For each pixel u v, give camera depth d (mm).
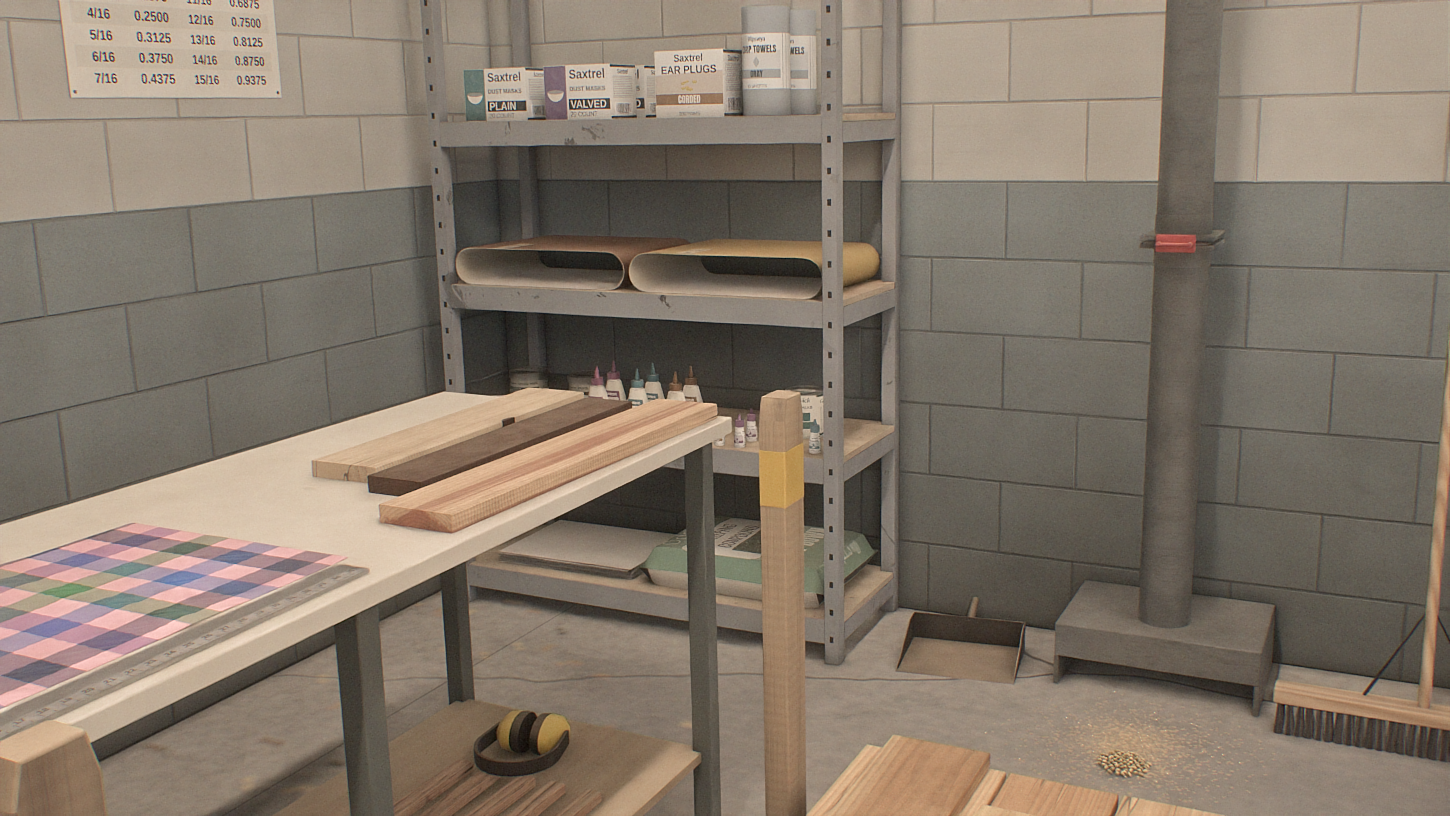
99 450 3015
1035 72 3453
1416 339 3187
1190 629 3294
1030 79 3462
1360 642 3378
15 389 2820
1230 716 3185
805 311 3365
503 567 3977
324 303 3608
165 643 1449
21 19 2769
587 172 4101
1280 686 3093
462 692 2824
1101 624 3338
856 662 3541
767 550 1837
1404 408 3227
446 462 2102
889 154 3624
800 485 1852
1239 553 3466
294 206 3485
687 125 3407
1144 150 3373
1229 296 3353
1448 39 3037
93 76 2926
